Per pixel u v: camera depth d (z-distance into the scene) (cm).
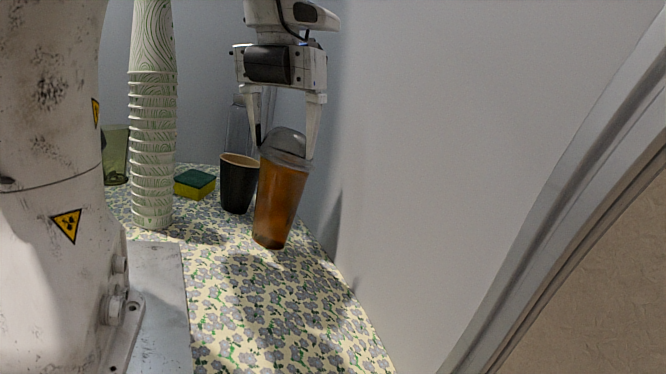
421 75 12.0
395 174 22.9
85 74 14.1
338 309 34.2
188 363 26.5
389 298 28.3
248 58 23.8
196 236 44.8
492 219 9.5
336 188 37.7
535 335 15.8
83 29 11.3
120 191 58.4
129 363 26.6
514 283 7.6
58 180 17.8
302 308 34.1
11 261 19.3
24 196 17.7
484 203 10.0
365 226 31.8
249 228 47.5
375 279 31.0
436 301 19.6
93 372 23.5
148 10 22.9
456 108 9.4
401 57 13.6
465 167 11.1
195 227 46.9
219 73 54.6
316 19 14.6
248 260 40.6
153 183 40.7
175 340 28.2
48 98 13.6
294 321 32.5
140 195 42.7
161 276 34.8
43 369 19.8
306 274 39.1
